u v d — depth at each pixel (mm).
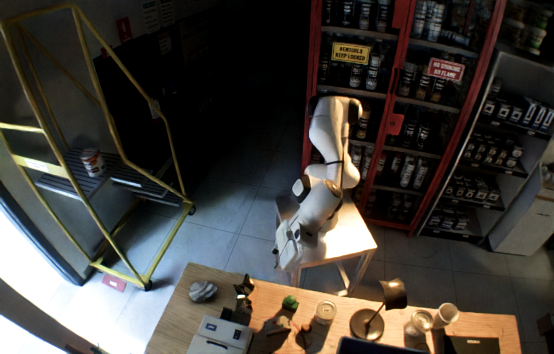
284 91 4373
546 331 450
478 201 1851
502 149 1545
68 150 1533
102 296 1808
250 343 844
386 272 1996
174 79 2736
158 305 1796
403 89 1521
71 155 1486
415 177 1945
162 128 2717
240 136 3387
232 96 4252
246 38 4947
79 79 1587
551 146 1565
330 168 971
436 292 1833
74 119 1626
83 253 1759
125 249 2145
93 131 1825
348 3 1282
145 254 2119
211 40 3272
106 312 1715
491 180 1867
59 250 1629
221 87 3849
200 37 2999
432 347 828
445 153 1630
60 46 1360
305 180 861
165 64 2521
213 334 809
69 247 1723
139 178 1679
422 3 1169
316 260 1321
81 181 1305
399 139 1824
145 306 1782
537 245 1794
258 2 4608
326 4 1316
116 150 2114
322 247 1377
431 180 1810
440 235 2186
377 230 2305
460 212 2102
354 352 839
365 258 1433
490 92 1511
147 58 2239
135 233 2276
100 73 1761
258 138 3350
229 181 2781
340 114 957
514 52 1194
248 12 4590
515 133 1712
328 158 976
